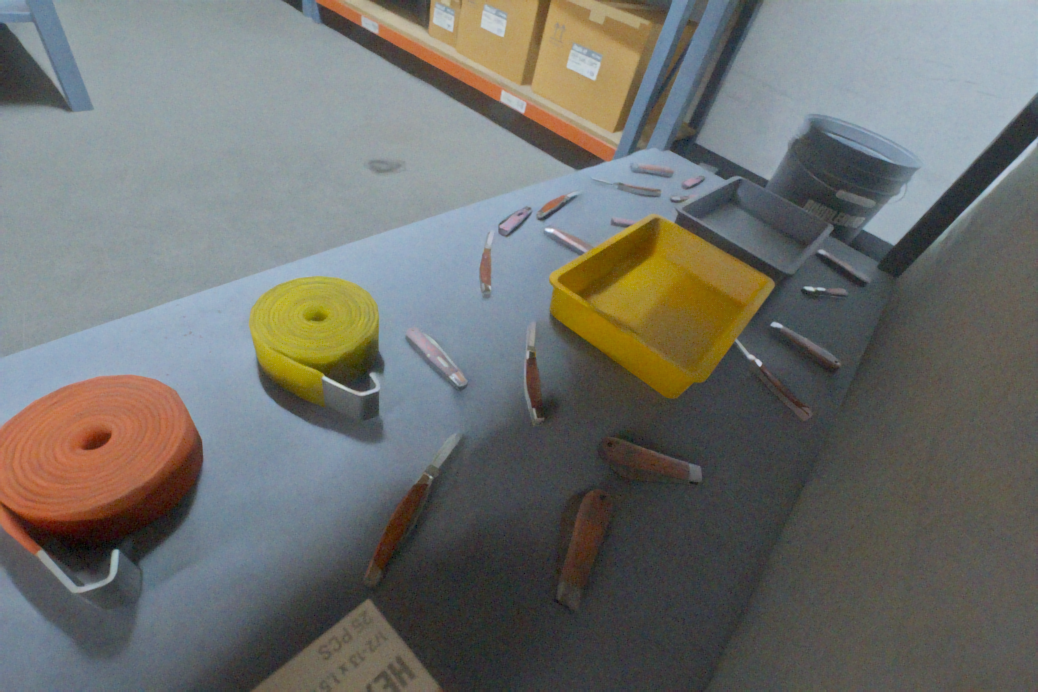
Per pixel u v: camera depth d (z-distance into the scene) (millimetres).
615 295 682
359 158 1265
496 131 1601
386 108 1547
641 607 382
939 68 1173
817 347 677
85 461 324
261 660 306
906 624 272
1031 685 185
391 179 1220
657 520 442
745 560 431
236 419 424
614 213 873
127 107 1207
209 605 321
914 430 457
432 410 477
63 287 752
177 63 1468
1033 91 1080
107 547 331
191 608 317
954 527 299
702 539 438
